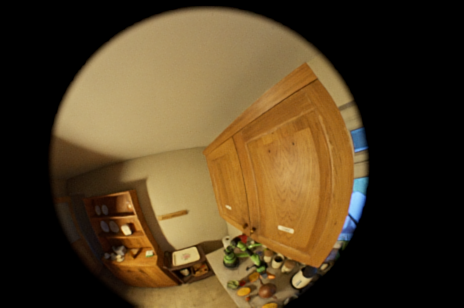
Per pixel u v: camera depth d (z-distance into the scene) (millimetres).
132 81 148
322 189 89
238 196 497
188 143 1140
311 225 95
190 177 1294
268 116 224
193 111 528
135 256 465
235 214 540
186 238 1069
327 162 77
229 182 557
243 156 397
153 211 986
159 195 1072
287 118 164
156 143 840
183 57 140
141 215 836
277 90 141
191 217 1183
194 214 1210
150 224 916
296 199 171
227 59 169
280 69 152
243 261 456
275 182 255
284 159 211
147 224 896
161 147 995
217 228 1298
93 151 336
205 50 123
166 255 843
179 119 577
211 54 144
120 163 884
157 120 495
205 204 1306
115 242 483
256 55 121
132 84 162
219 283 464
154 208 1003
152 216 961
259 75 239
